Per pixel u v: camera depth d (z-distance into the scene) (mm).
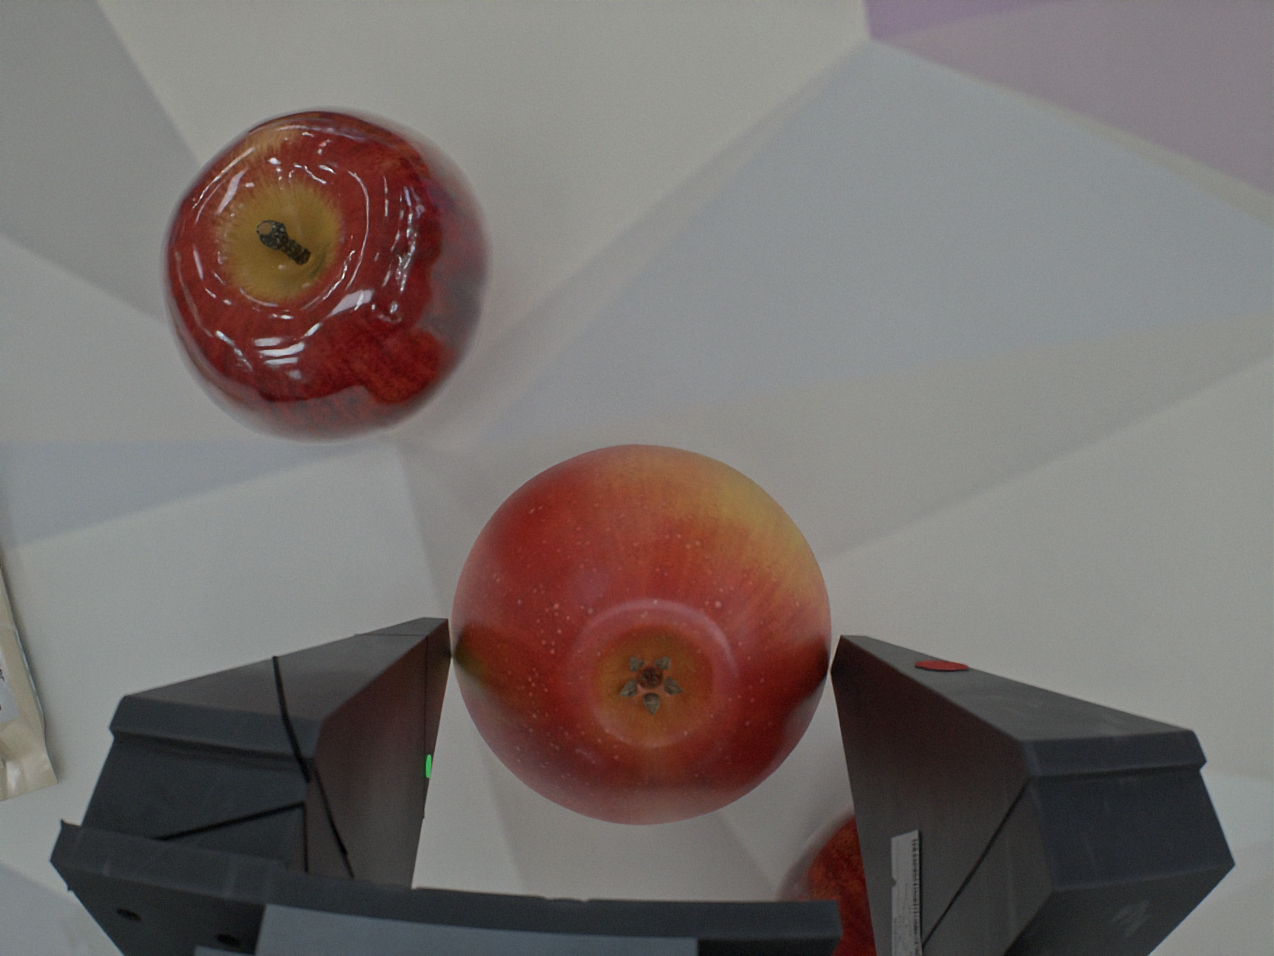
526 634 172
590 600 169
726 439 244
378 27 260
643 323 248
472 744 241
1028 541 237
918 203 247
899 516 240
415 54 259
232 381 185
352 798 114
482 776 240
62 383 257
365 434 205
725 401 245
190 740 96
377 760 128
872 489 241
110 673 248
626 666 174
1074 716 115
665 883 235
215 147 260
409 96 257
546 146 254
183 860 83
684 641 168
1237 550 233
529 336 249
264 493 250
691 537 175
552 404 247
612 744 168
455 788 240
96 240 260
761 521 186
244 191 183
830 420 243
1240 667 230
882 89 250
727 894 234
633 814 180
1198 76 246
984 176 246
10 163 265
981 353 242
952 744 125
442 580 245
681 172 251
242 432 252
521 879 237
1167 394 238
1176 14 248
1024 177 246
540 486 194
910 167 248
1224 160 243
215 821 91
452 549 245
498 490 246
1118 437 238
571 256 250
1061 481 238
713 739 168
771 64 252
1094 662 233
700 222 249
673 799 174
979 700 127
